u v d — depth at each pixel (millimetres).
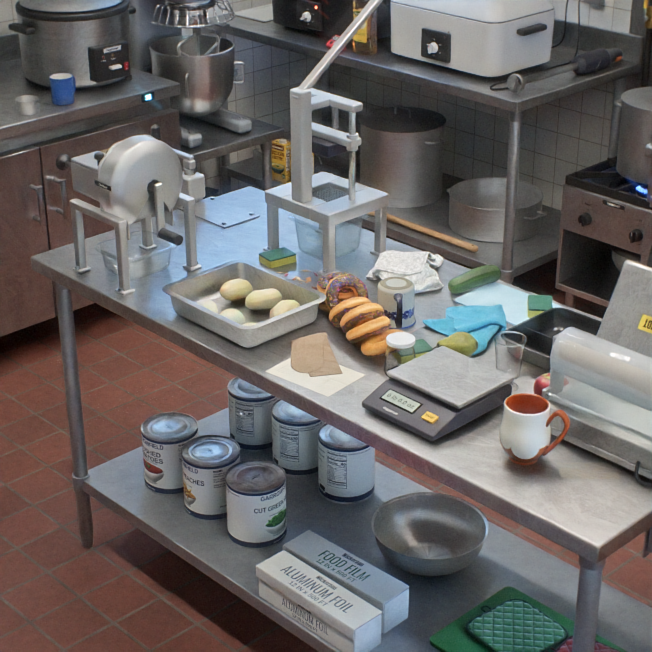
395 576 3417
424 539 3548
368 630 3131
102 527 4036
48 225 4807
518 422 2563
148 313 3234
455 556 3320
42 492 4207
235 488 3459
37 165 4694
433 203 5758
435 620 3260
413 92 6183
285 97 6431
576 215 5003
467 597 3339
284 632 3596
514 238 5363
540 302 3213
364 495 3719
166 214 3412
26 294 4835
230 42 5464
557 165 5707
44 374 4903
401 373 2825
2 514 4099
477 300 3281
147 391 4785
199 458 3596
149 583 3790
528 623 3210
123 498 3741
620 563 3863
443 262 3499
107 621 3640
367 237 3653
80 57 4813
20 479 4274
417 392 2788
